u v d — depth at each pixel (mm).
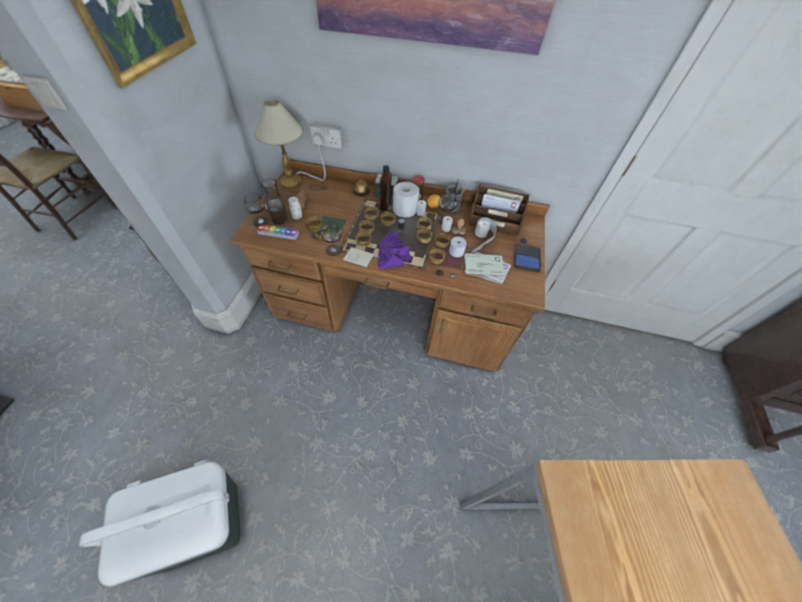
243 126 1762
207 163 1592
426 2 1157
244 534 1515
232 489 1498
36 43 918
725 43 1059
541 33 1141
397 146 1626
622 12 1066
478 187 1613
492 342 1672
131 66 1147
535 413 1856
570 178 1526
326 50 1379
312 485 1634
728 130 1236
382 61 1357
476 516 1571
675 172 1396
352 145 1684
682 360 2059
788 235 1465
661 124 1275
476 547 1502
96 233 2614
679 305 1933
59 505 1563
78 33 981
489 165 1579
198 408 1841
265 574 1434
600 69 1194
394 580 1430
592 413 1861
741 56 1080
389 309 2243
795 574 681
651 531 722
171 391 1893
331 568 1450
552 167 1509
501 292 1405
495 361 1810
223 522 1267
